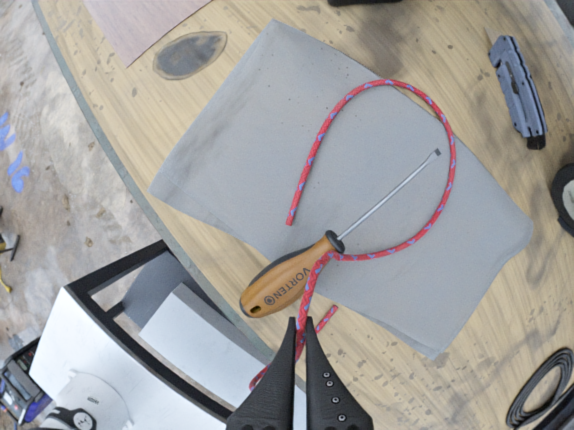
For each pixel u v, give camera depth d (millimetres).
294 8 201
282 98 207
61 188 1100
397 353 234
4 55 1005
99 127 215
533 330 233
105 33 201
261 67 202
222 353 832
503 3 191
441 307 226
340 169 214
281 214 218
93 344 407
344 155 213
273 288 192
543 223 219
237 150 213
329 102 206
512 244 207
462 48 201
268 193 216
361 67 203
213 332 823
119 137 214
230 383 846
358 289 224
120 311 894
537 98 169
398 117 207
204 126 211
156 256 831
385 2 193
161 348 834
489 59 202
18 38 995
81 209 1111
